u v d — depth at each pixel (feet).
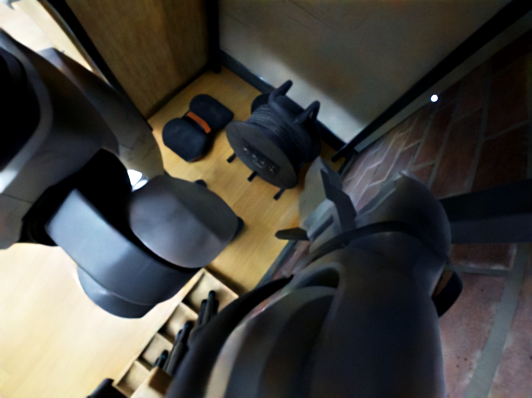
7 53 0.228
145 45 1.885
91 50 1.292
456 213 0.414
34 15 1.280
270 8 1.886
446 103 1.349
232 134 2.142
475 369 0.340
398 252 0.207
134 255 0.373
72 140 0.286
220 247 0.557
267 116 1.932
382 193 0.338
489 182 0.627
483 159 0.715
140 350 2.052
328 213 0.330
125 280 0.378
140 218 0.401
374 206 0.316
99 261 0.355
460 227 0.402
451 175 0.862
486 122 0.814
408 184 0.302
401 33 1.375
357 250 0.185
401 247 0.212
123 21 1.471
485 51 1.055
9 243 0.267
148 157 1.179
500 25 0.797
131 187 0.530
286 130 1.903
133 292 0.392
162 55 2.183
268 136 1.718
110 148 0.419
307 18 1.767
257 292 0.191
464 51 1.019
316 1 1.567
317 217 0.354
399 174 0.429
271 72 2.720
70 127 0.279
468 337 0.398
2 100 0.206
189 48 2.455
